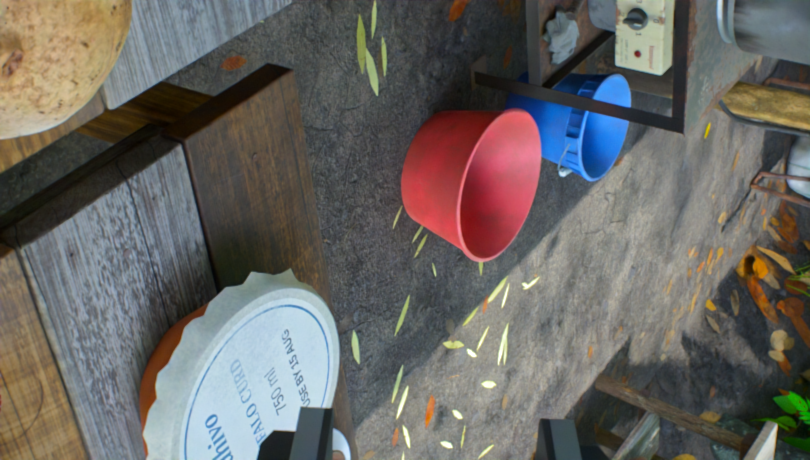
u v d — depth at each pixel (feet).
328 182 7.344
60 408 2.589
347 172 7.484
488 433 10.331
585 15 8.590
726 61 7.906
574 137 8.527
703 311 14.595
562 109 8.631
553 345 10.994
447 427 9.637
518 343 10.337
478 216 8.548
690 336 14.297
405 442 9.109
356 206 7.672
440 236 8.184
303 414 0.775
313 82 6.947
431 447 9.497
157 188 2.652
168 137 2.718
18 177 5.356
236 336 2.635
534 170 8.477
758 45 7.510
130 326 2.701
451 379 9.462
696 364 14.177
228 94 2.850
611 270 11.688
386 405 8.708
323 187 7.315
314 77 6.942
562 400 11.553
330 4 6.880
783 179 15.994
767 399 14.830
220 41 2.122
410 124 7.939
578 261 10.942
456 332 9.312
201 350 2.556
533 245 10.046
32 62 1.455
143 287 2.702
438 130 7.921
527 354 10.561
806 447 14.283
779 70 14.493
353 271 7.852
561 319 10.983
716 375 14.314
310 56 6.858
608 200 11.138
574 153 8.633
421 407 9.170
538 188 9.825
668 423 13.636
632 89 10.031
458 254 8.991
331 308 3.364
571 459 0.743
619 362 12.604
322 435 0.753
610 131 9.212
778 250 15.884
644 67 7.380
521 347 10.412
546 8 8.067
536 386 10.926
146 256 2.682
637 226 11.949
